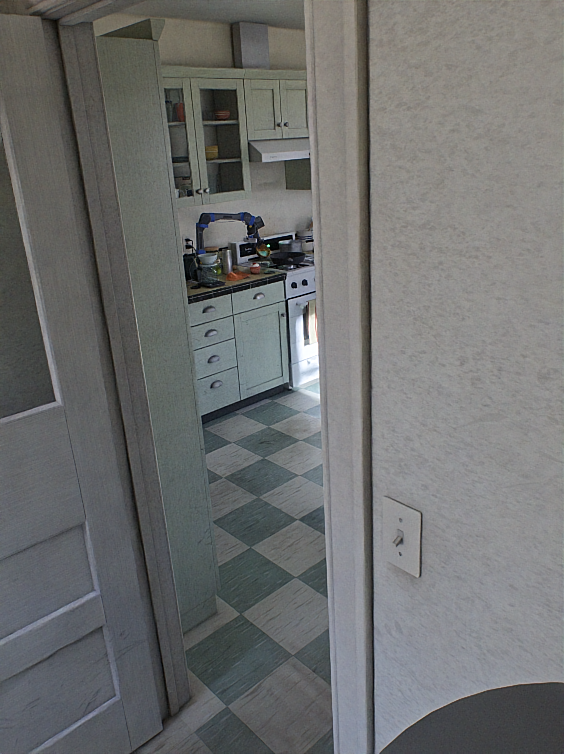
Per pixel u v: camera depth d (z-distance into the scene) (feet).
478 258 2.323
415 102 2.337
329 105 2.585
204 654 7.516
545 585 2.506
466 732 1.674
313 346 15.148
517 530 2.535
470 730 1.679
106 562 5.578
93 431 5.193
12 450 4.769
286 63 15.295
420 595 3.069
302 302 14.554
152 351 6.602
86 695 5.816
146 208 6.184
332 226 2.761
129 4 4.076
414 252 2.529
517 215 2.165
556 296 2.143
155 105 6.006
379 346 2.814
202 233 13.278
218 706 6.808
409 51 2.297
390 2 2.298
